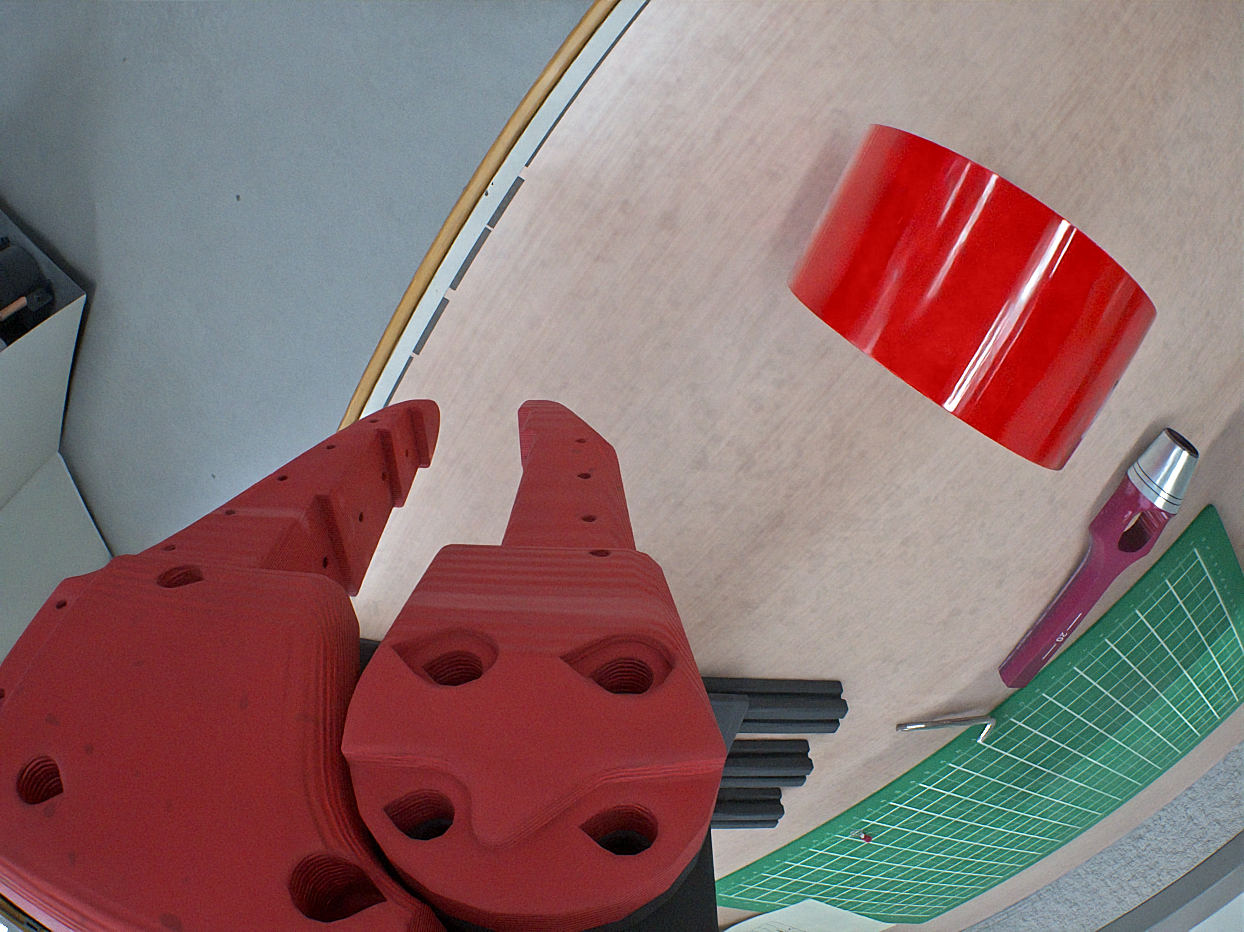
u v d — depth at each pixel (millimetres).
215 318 966
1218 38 125
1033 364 112
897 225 120
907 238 119
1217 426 219
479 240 190
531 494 76
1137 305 104
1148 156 161
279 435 1092
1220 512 247
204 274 921
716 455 230
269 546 63
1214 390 209
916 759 343
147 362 1003
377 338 998
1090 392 116
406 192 874
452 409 221
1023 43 147
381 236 908
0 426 761
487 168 178
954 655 291
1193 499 242
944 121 165
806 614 272
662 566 257
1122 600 274
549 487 78
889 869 438
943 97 161
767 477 235
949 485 237
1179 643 301
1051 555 258
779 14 152
